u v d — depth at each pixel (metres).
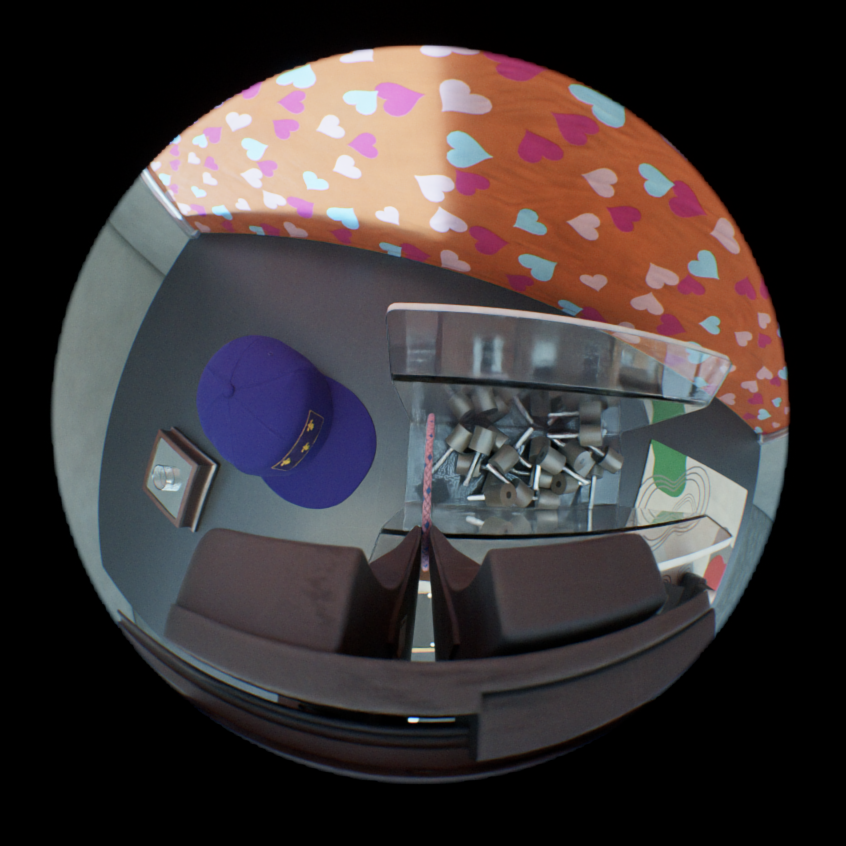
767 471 0.684
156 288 1.127
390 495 0.419
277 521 0.418
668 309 0.319
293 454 0.358
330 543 0.410
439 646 0.075
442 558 0.087
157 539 0.416
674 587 0.317
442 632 0.067
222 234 0.523
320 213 0.414
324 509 0.419
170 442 0.396
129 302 0.974
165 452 0.395
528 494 0.363
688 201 0.151
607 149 0.162
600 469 0.375
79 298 0.559
